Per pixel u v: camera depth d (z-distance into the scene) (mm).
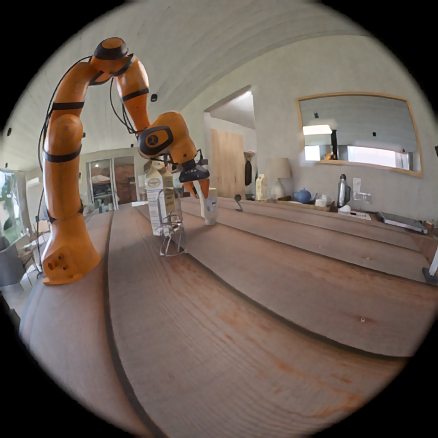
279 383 68
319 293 188
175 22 393
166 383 70
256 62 1161
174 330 148
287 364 90
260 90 1321
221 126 3769
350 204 973
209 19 424
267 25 467
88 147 3353
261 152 1607
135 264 304
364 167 790
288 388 59
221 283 249
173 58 1058
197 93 2182
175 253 364
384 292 123
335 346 88
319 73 724
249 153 4426
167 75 1433
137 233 516
